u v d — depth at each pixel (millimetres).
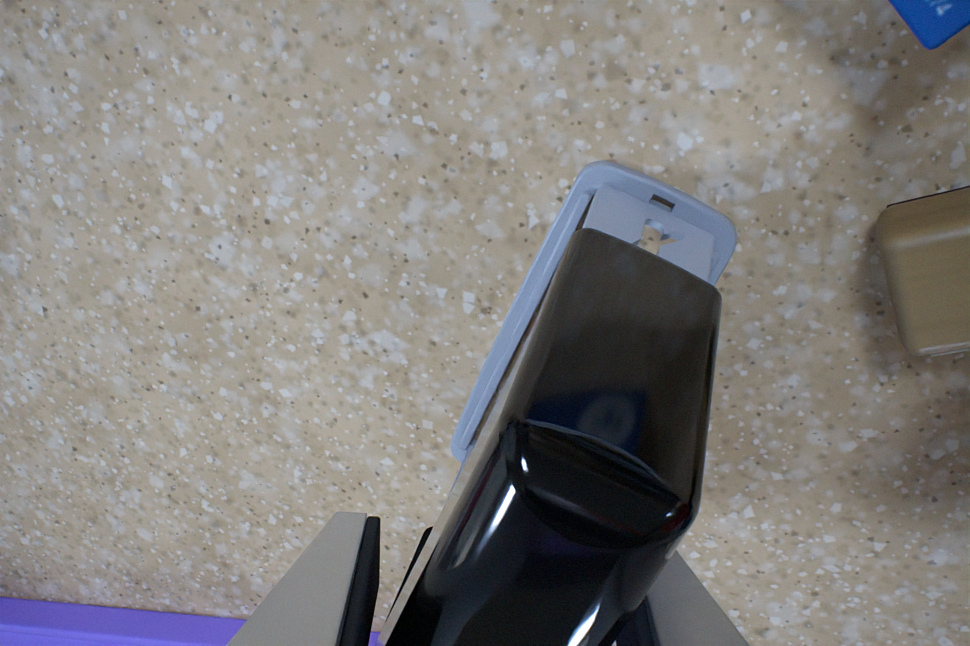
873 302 171
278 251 198
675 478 111
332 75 175
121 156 196
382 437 217
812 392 184
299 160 186
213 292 208
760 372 184
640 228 163
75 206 206
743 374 186
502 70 167
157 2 177
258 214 195
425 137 177
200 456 236
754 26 153
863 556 201
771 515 201
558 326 125
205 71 182
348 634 124
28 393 240
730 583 213
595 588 110
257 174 190
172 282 210
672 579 136
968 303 149
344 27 170
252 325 210
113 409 235
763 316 178
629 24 158
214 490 241
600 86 164
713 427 194
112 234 207
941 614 203
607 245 145
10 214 212
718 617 128
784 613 214
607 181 170
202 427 230
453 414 209
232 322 211
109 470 247
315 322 205
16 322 228
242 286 205
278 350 212
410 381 207
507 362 193
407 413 212
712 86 159
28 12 185
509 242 184
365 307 200
